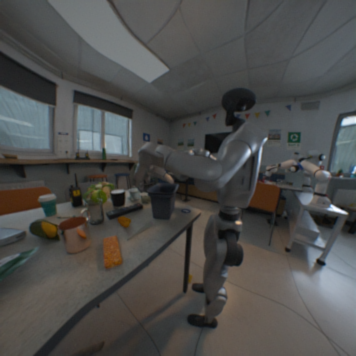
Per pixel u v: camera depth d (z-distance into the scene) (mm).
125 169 2619
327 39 881
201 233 1467
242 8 704
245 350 383
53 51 1005
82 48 966
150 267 910
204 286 397
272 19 753
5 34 974
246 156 224
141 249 291
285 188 1325
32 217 342
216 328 460
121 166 2519
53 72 1130
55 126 1325
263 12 723
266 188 1170
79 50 987
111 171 2331
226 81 1712
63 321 113
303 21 778
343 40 907
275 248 1114
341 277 680
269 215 2010
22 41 992
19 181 1063
